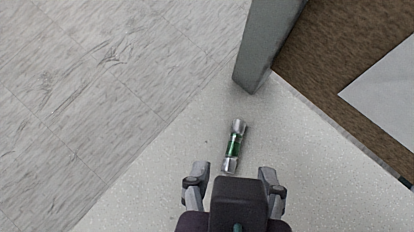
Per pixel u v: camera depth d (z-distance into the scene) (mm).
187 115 332
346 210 313
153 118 1201
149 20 1288
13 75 1231
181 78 1236
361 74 197
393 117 205
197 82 1234
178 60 1252
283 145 326
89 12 1292
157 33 1276
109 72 1238
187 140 326
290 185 318
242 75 309
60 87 1223
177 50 1261
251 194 130
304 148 326
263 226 125
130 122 1196
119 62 1248
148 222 308
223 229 127
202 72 1243
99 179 1150
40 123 1191
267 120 332
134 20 1287
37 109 1203
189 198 193
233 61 345
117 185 315
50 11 1291
